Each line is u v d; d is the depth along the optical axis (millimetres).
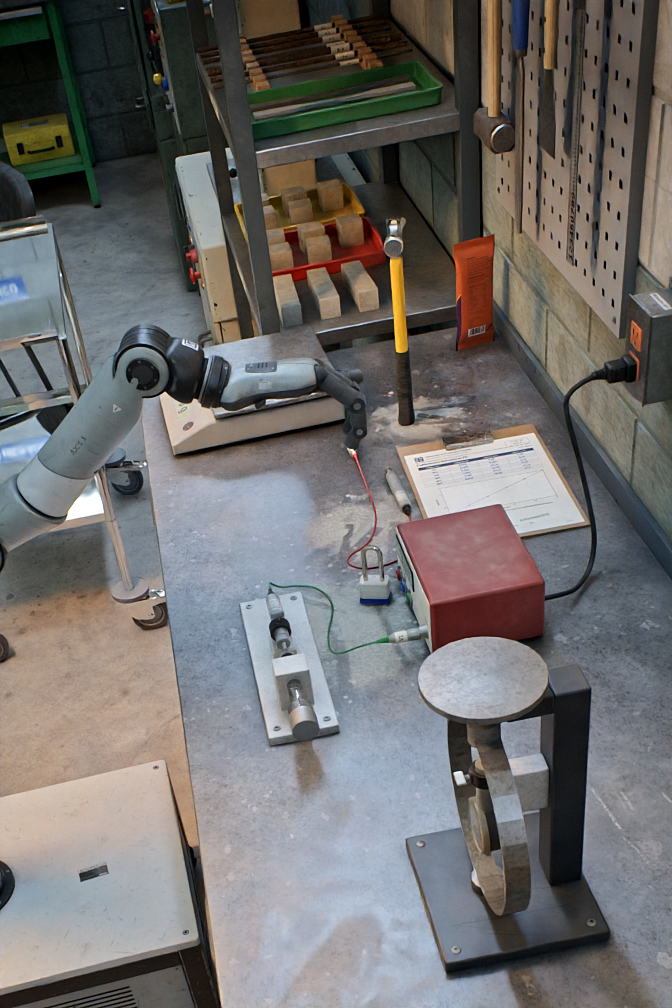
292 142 2125
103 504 2876
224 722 1534
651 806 1338
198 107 3848
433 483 1891
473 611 1526
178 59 3754
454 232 2483
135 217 5508
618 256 1583
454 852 1302
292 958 1243
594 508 1789
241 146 2102
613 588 1640
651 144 1464
